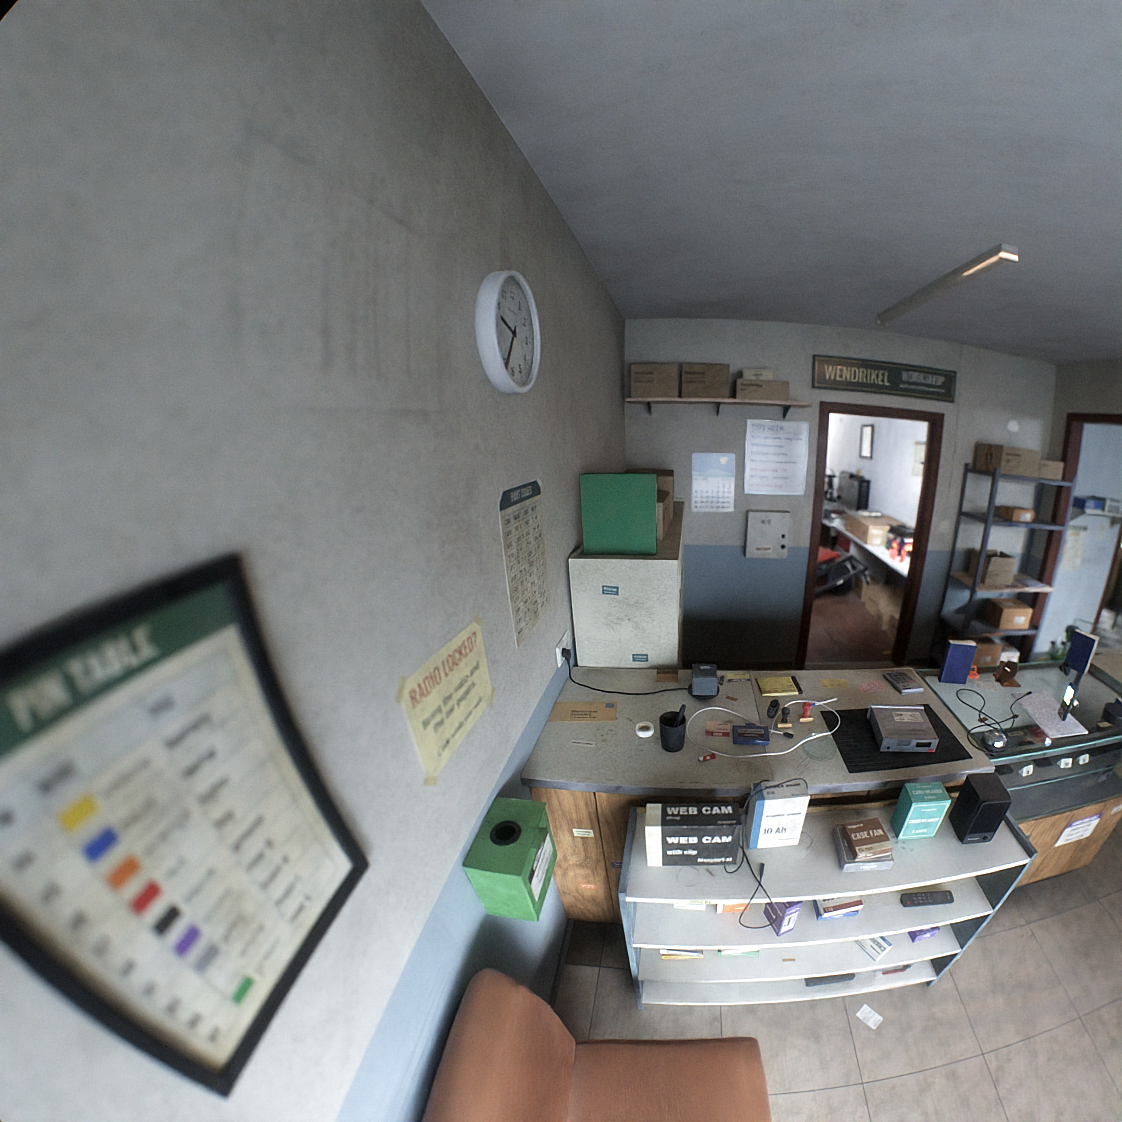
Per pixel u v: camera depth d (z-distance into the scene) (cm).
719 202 114.3
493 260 80.3
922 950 101.2
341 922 38.4
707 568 316.9
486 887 73.6
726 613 328.2
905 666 339.9
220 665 28.8
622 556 162.2
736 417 282.2
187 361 23.3
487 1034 49.2
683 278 187.3
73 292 11.6
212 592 28.3
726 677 159.2
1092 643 142.3
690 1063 67.7
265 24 14.8
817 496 296.9
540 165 89.4
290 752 35.9
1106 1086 53.3
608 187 104.4
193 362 24.0
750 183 101.8
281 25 16.4
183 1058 11.5
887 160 81.5
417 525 64.9
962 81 48.3
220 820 25.7
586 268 158.0
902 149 75.6
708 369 251.3
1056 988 93.2
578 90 61.8
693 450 289.9
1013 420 274.3
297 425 38.3
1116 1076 54.6
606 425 222.0
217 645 28.6
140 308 17.5
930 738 113.2
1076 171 62.4
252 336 29.9
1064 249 101.2
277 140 24.0
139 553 21.1
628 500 157.1
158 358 20.4
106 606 17.5
